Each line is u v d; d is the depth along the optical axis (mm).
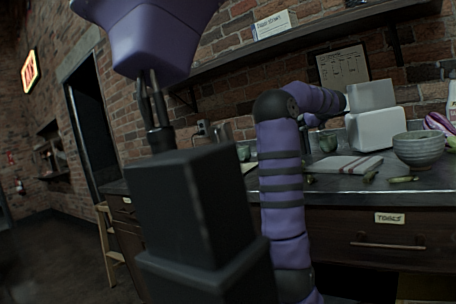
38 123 4429
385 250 572
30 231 4389
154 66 478
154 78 490
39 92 3952
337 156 870
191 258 322
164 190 315
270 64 1279
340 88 1088
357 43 984
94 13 497
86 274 2398
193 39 504
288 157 530
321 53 1095
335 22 816
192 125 1751
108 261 2066
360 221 599
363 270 1013
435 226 483
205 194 297
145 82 521
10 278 2504
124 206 1381
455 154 618
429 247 499
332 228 653
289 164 532
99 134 3455
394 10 694
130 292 1979
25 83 4297
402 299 728
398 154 596
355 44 990
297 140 545
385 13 723
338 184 650
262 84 1341
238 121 1505
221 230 313
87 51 2439
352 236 621
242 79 1409
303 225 544
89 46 2388
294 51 1180
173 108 1826
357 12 759
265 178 550
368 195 557
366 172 675
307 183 720
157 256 373
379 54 949
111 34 494
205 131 1623
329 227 658
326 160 855
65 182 3832
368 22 821
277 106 530
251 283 328
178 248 333
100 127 3472
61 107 3329
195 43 512
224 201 320
